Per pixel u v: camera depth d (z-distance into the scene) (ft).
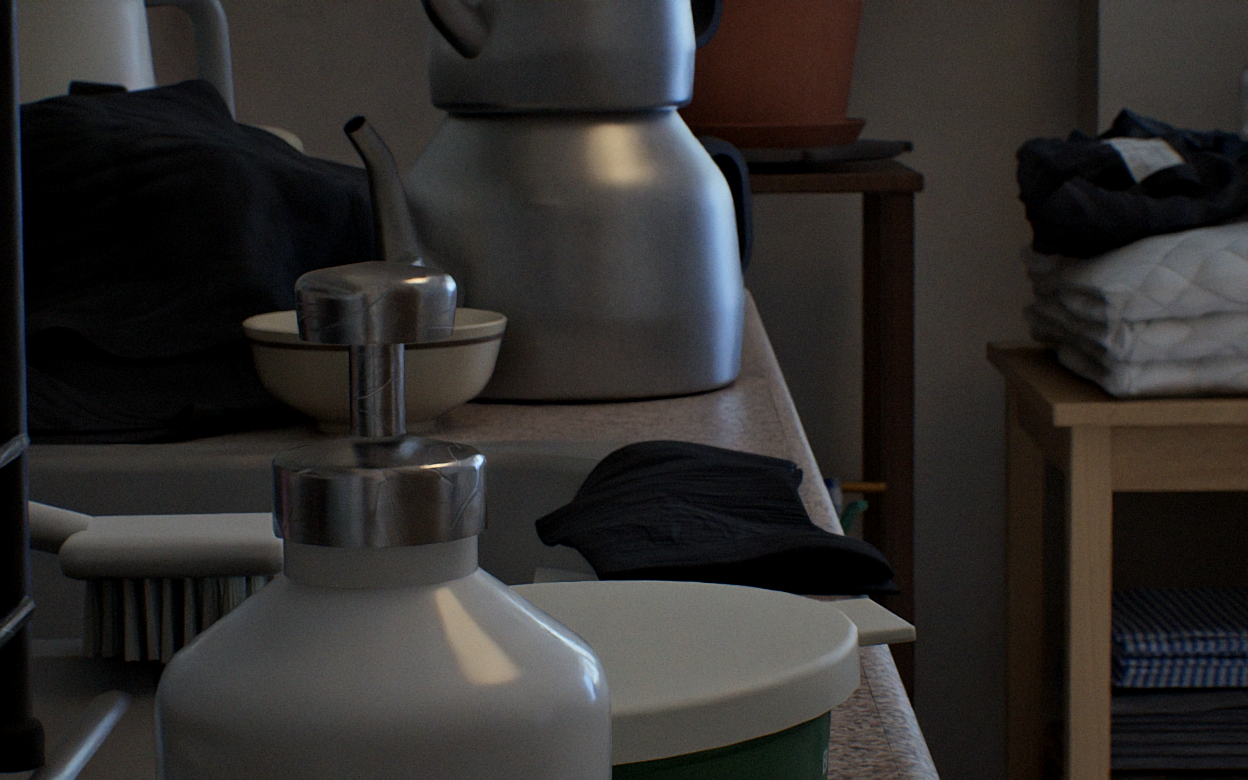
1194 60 11.229
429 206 4.402
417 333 1.382
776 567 2.920
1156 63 11.231
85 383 4.343
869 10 11.772
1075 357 10.085
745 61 10.333
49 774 2.221
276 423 4.183
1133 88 11.243
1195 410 9.435
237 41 11.812
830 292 11.904
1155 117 11.255
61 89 5.735
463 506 1.392
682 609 1.824
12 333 2.192
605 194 4.328
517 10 4.350
